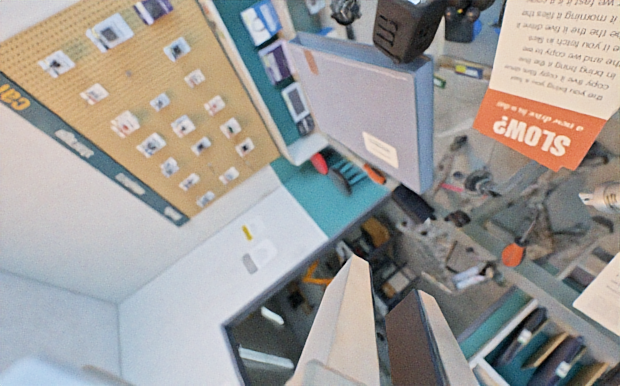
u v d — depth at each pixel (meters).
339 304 0.069
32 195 1.607
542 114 0.250
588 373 1.194
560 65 0.215
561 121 0.240
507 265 0.417
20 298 1.741
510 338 1.381
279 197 2.616
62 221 1.781
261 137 2.230
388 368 6.346
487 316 1.528
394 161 0.492
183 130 1.755
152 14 1.376
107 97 1.517
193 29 1.555
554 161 0.268
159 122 1.739
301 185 2.620
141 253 2.263
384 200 2.250
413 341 0.080
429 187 0.491
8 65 1.247
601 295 0.331
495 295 2.552
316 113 0.680
